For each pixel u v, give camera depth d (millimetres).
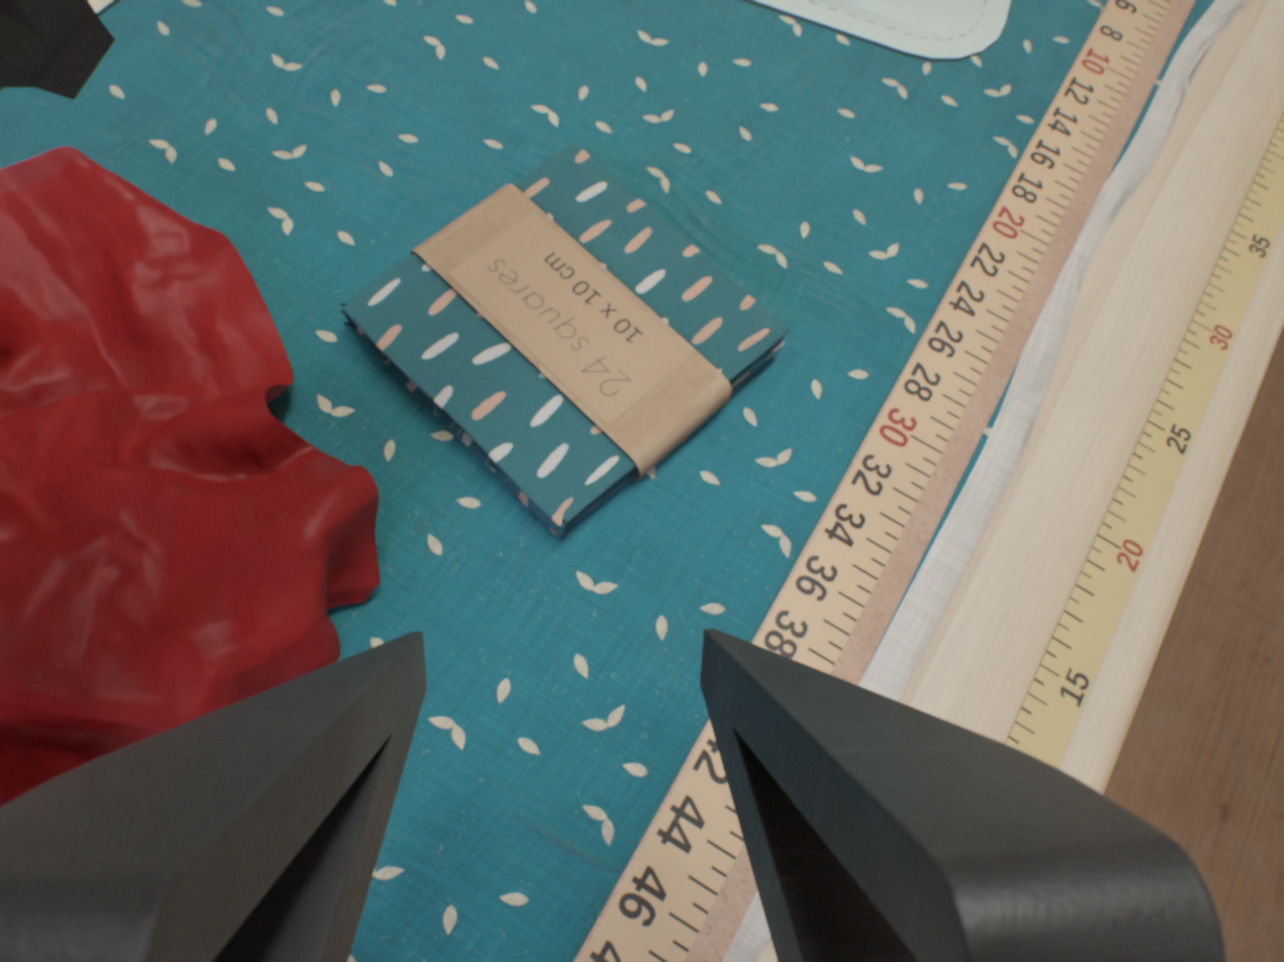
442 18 361
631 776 258
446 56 354
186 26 345
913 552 292
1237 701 1284
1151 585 301
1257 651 1317
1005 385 322
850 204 349
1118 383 331
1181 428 326
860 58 380
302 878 110
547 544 282
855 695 111
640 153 346
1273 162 384
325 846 113
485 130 342
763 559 288
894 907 80
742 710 124
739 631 278
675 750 263
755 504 296
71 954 65
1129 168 373
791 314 326
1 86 121
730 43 374
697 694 270
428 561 276
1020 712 279
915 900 76
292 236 314
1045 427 320
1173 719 1263
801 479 301
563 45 363
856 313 329
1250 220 370
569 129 347
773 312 325
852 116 366
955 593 292
